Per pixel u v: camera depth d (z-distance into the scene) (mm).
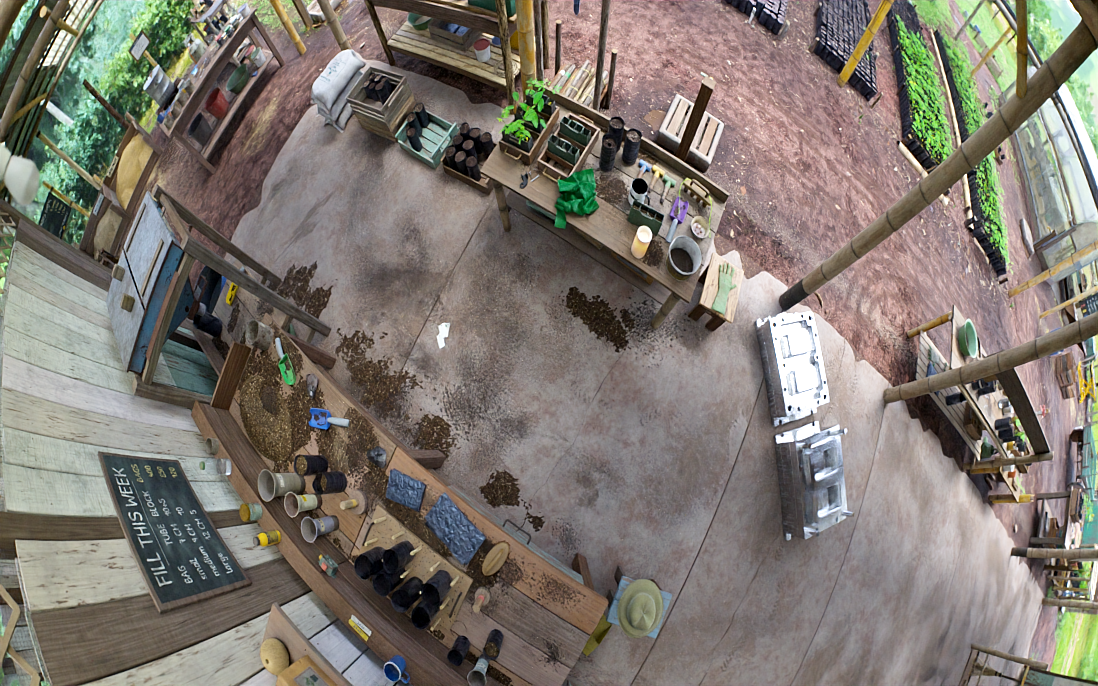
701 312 2274
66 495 353
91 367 752
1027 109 365
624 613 1799
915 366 2339
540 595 1440
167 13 2678
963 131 2870
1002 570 1817
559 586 1446
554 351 2386
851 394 2309
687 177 1926
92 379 730
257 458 1496
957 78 3002
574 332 2408
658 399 2326
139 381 972
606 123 1952
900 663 1823
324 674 755
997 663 1505
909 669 1792
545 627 1413
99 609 299
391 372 2367
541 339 2401
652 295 2235
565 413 2315
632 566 2136
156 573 586
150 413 1059
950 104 3068
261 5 3446
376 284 2482
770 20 2917
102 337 932
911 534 2065
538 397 2334
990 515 1992
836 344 2383
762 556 2119
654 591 1820
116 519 544
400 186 2631
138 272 990
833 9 3034
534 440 2286
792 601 2044
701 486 2221
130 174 2694
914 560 2015
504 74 2518
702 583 2102
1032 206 2738
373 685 1049
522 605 1432
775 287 2464
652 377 2352
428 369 2369
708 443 2269
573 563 2076
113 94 2344
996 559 1867
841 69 2895
